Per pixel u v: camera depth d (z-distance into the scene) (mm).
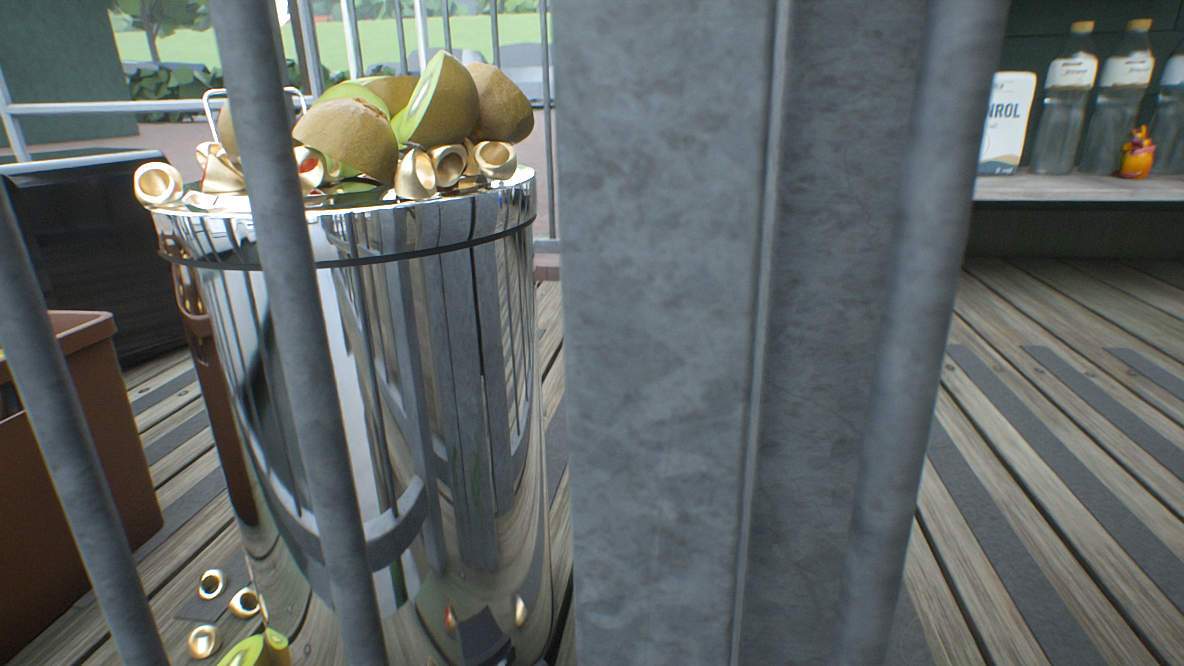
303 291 201
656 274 158
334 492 225
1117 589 618
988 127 1432
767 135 144
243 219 334
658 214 153
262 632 609
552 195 1542
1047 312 1345
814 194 231
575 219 157
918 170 136
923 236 139
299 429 218
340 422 222
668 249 156
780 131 227
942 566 666
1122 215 1687
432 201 358
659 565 189
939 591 622
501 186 399
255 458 401
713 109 143
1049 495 760
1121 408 947
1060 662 541
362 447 389
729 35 137
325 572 421
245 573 667
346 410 379
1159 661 552
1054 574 640
